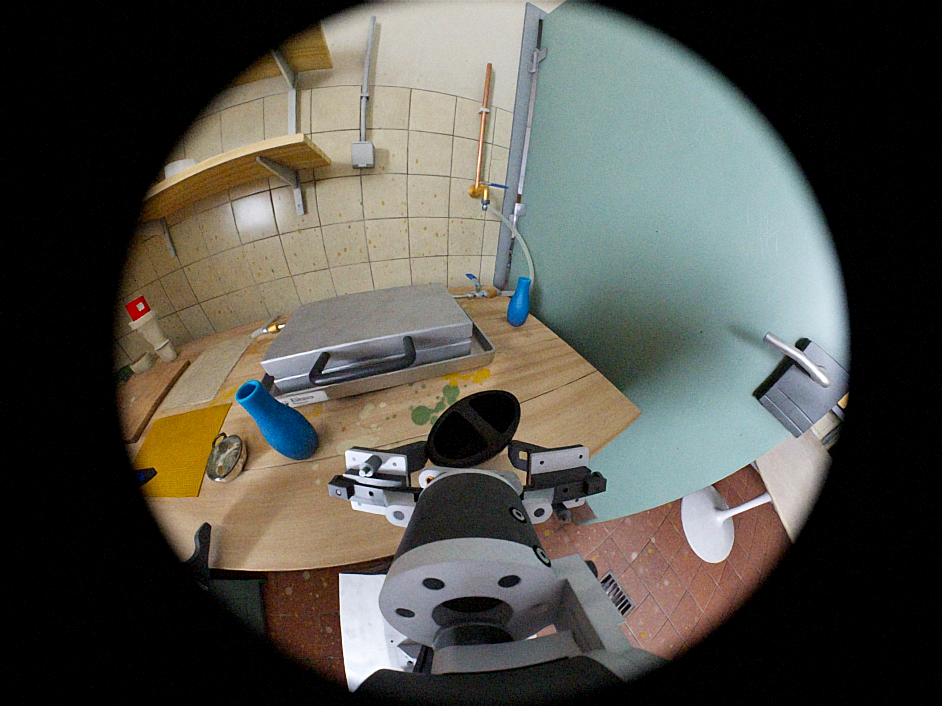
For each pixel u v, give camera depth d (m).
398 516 0.074
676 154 0.181
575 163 0.395
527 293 0.475
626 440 0.451
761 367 0.153
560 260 0.571
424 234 0.631
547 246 0.605
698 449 0.263
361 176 0.422
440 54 0.227
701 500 0.613
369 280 0.645
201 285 0.303
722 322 0.215
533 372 0.395
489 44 0.223
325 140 0.301
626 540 0.586
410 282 0.724
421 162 0.467
